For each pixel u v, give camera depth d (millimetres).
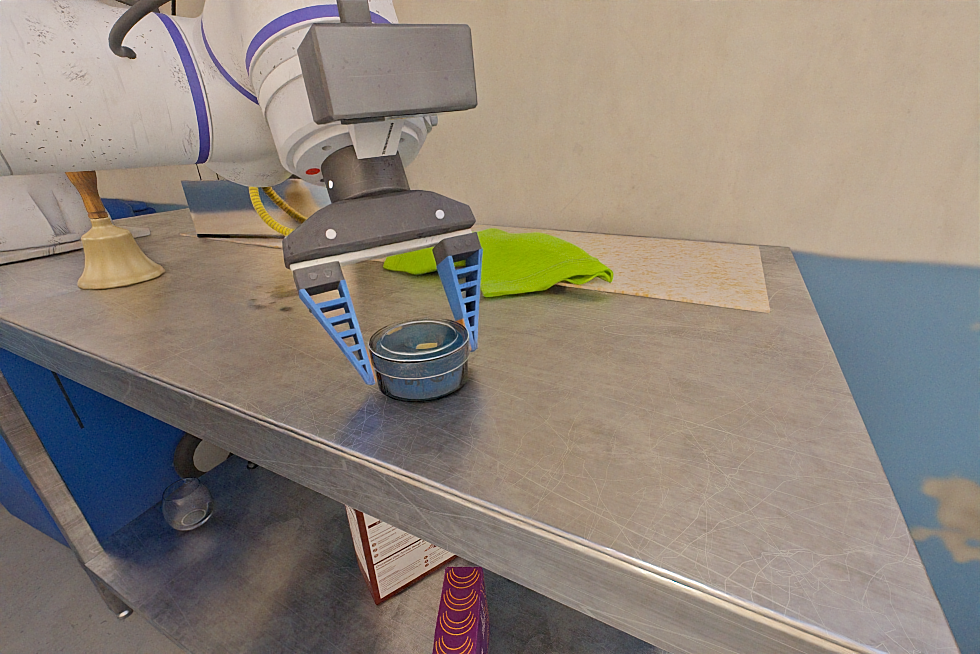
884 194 512
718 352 309
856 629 139
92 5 273
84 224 664
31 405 984
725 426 234
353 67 168
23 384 964
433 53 180
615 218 663
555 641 752
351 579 866
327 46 162
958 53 444
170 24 293
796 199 552
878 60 472
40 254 614
